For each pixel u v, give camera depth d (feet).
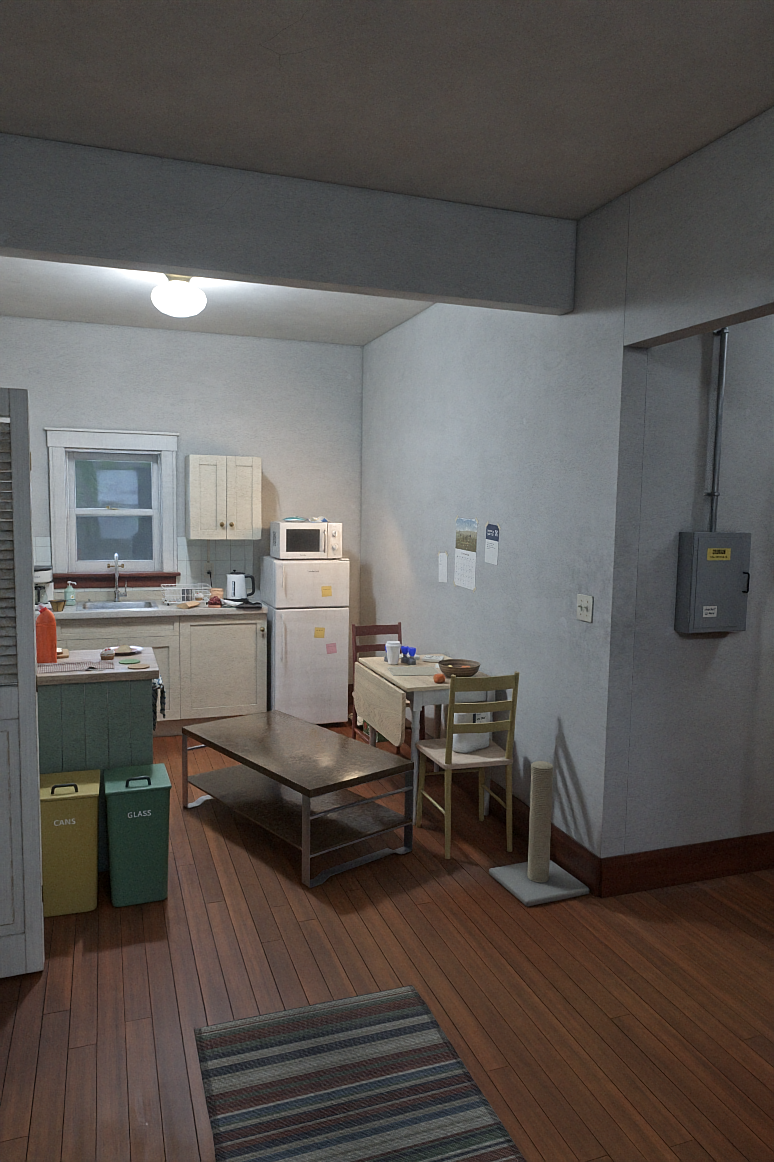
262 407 20.096
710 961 9.643
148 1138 6.838
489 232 10.988
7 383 18.137
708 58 7.247
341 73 7.599
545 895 11.007
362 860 11.998
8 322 18.024
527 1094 7.418
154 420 19.269
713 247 8.902
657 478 10.851
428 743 13.284
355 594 21.401
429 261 10.742
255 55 7.316
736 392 11.149
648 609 11.013
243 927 10.243
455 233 10.825
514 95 7.957
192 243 9.719
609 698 10.942
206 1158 6.640
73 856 10.408
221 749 13.032
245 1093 7.355
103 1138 6.831
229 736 13.586
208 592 20.041
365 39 7.035
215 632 18.410
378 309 16.850
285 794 13.457
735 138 8.567
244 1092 7.367
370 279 10.497
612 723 10.999
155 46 7.196
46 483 18.611
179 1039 8.099
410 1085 7.487
